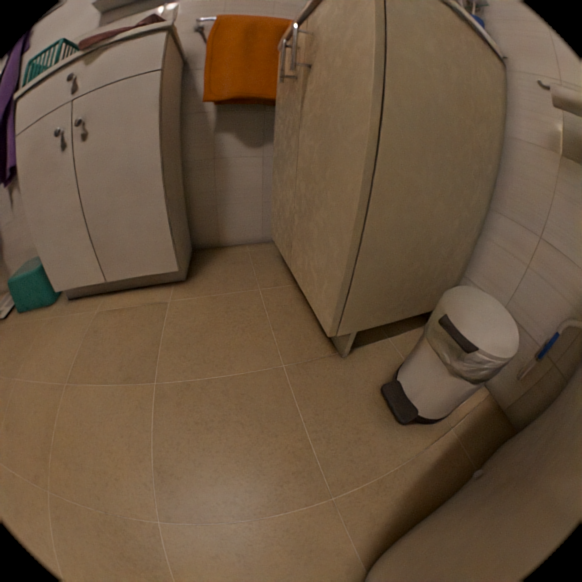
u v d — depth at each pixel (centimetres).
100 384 34.0
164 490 20.8
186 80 46.4
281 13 33.5
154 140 38.2
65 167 29.7
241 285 70.2
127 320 52.1
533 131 14.8
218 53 38.2
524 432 17.2
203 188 76.1
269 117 65.9
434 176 26.2
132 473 21.3
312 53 24.8
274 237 76.8
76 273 48.4
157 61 24.0
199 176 72.7
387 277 36.4
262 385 41.7
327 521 19.9
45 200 30.8
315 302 46.1
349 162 25.7
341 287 34.5
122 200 43.9
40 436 16.2
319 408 38.0
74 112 21.5
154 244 54.9
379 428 34.0
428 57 13.1
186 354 45.9
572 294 15.8
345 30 14.5
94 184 37.4
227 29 31.4
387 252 32.8
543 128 11.8
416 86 16.5
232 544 15.4
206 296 64.3
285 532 18.2
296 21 22.6
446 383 26.9
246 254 88.7
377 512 20.2
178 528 15.6
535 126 13.6
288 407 38.0
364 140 21.4
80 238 43.5
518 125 17.7
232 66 41.9
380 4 7.3
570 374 14.2
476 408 33.9
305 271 49.7
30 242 50.4
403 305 43.7
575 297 15.1
